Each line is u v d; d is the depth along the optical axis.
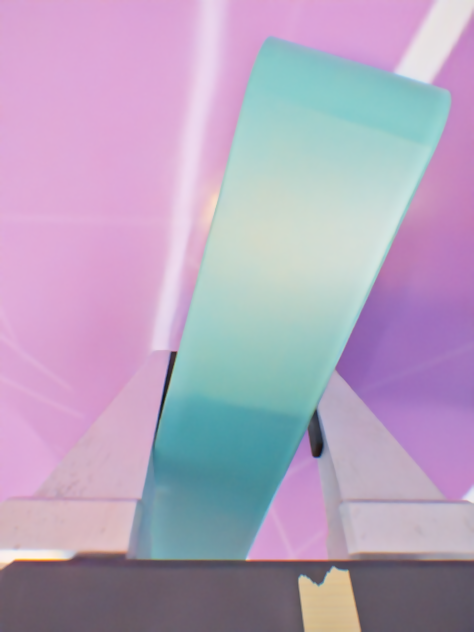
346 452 0.092
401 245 0.125
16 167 0.140
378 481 0.086
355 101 0.060
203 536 0.101
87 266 0.149
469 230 0.120
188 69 0.118
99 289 0.152
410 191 0.063
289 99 0.061
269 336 0.077
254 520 0.095
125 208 0.138
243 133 0.064
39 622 0.051
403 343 0.137
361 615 0.052
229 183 0.068
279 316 0.075
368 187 0.064
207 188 0.130
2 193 0.145
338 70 0.061
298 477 0.167
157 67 0.120
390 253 0.127
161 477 0.096
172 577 0.055
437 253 0.124
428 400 0.143
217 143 0.125
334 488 0.088
